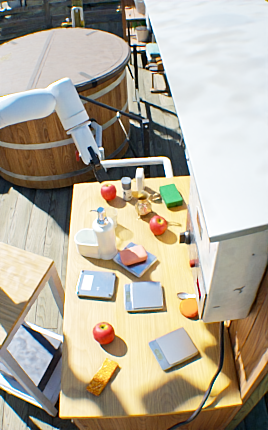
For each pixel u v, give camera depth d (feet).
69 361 3.673
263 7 2.648
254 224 1.289
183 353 3.624
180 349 3.657
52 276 4.626
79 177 9.601
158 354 3.663
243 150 1.559
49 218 9.043
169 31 2.698
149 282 4.247
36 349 5.839
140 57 15.458
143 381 3.498
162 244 4.702
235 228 1.301
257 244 2.329
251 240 2.297
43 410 5.850
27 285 4.303
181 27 2.699
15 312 4.049
